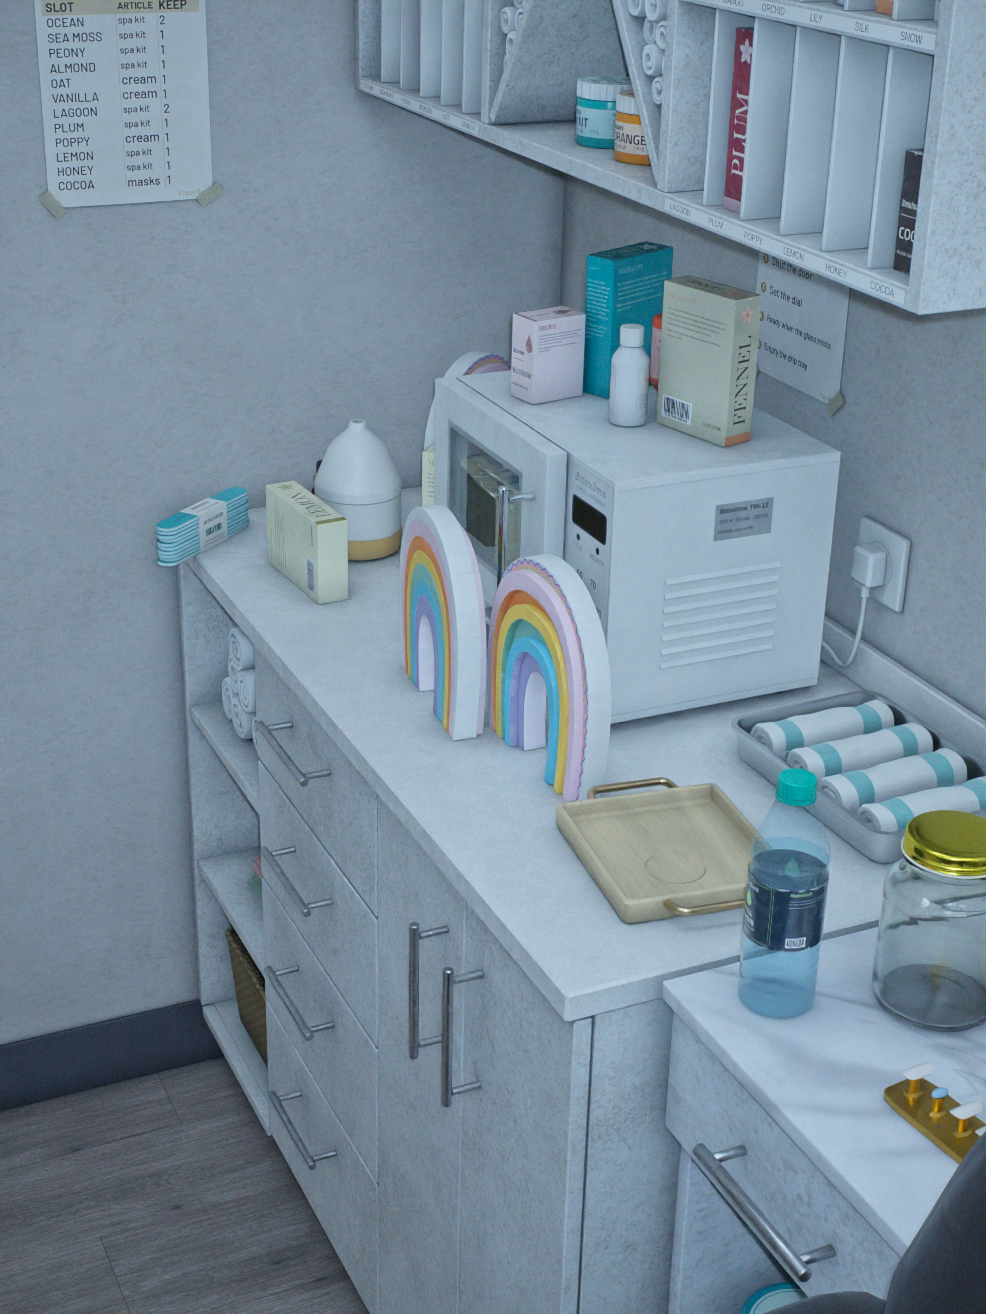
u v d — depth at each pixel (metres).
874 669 2.139
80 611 2.613
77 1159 2.771
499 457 2.113
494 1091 1.833
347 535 2.334
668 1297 1.817
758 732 1.985
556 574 1.880
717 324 1.997
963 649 2.009
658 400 2.095
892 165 1.517
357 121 2.509
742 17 1.701
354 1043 2.225
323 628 2.288
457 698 1.998
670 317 2.049
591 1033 1.647
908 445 2.041
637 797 1.881
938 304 1.491
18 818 2.695
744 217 1.706
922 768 1.903
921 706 2.069
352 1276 2.387
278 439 2.637
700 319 2.015
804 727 1.985
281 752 2.179
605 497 1.953
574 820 1.865
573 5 2.027
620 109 1.933
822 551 2.076
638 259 2.148
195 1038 2.963
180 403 2.557
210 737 2.633
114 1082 2.931
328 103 2.483
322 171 2.516
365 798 2.049
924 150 1.449
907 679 2.085
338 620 2.310
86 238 2.420
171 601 2.664
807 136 1.625
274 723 2.320
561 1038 1.664
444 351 2.692
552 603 1.868
